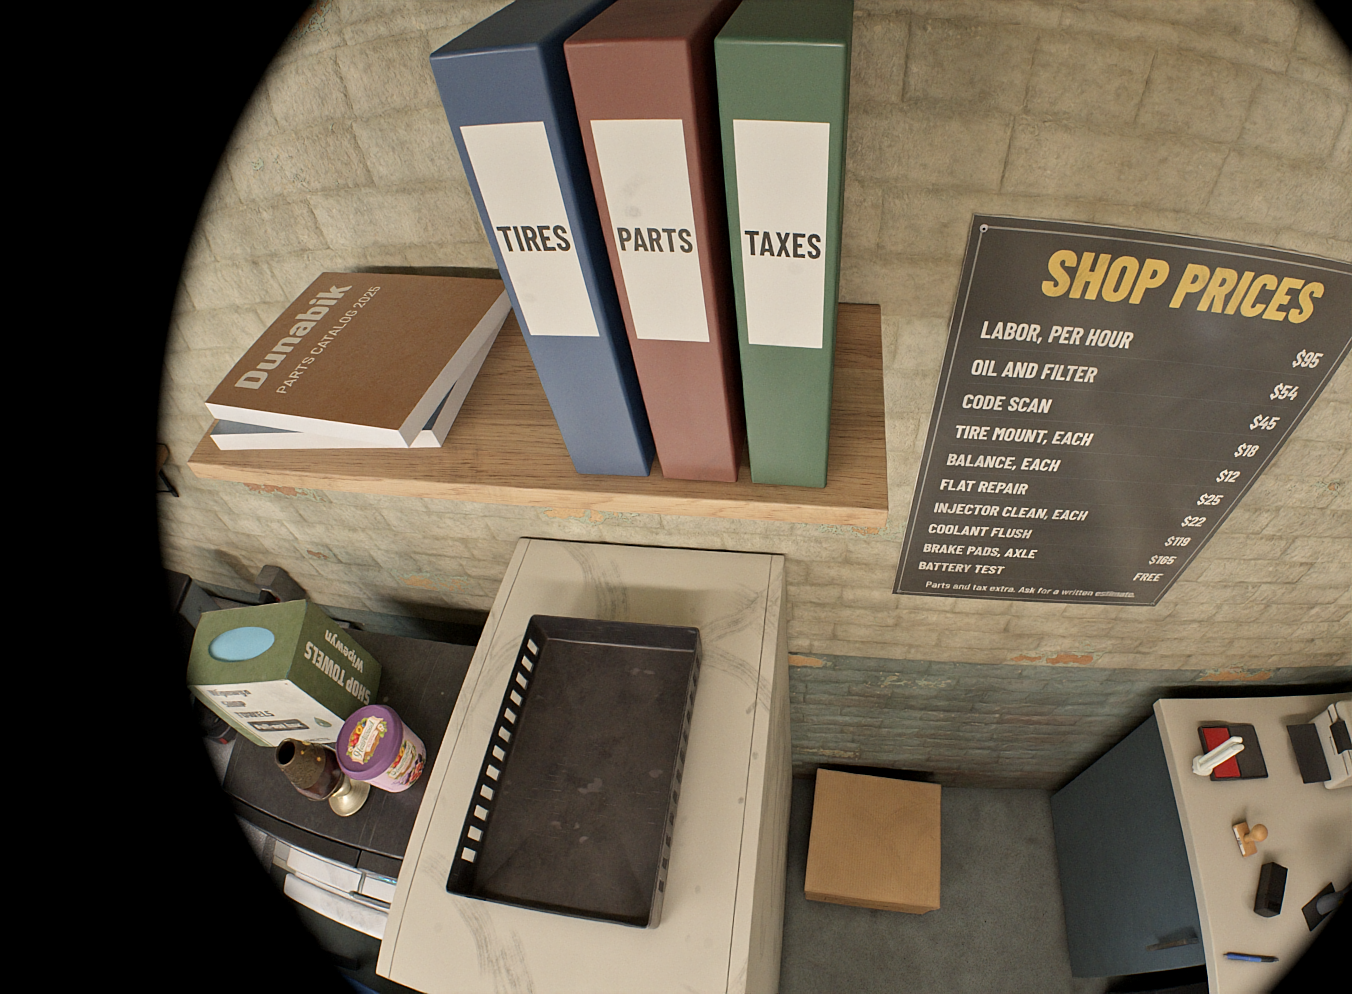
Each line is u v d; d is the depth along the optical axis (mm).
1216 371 648
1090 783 1573
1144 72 444
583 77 258
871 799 1698
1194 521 847
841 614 1119
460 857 629
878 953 1650
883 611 1103
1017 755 1676
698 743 779
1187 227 537
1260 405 679
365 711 844
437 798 716
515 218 310
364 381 475
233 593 1305
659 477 467
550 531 970
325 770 773
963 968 1621
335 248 601
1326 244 530
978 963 1629
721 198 343
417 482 460
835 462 480
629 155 284
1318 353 616
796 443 427
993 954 1643
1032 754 1667
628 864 680
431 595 1178
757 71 255
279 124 489
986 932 1682
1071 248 558
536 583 924
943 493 833
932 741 1614
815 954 1647
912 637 1167
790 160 283
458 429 496
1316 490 794
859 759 1764
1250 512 837
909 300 618
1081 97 464
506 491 460
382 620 1298
